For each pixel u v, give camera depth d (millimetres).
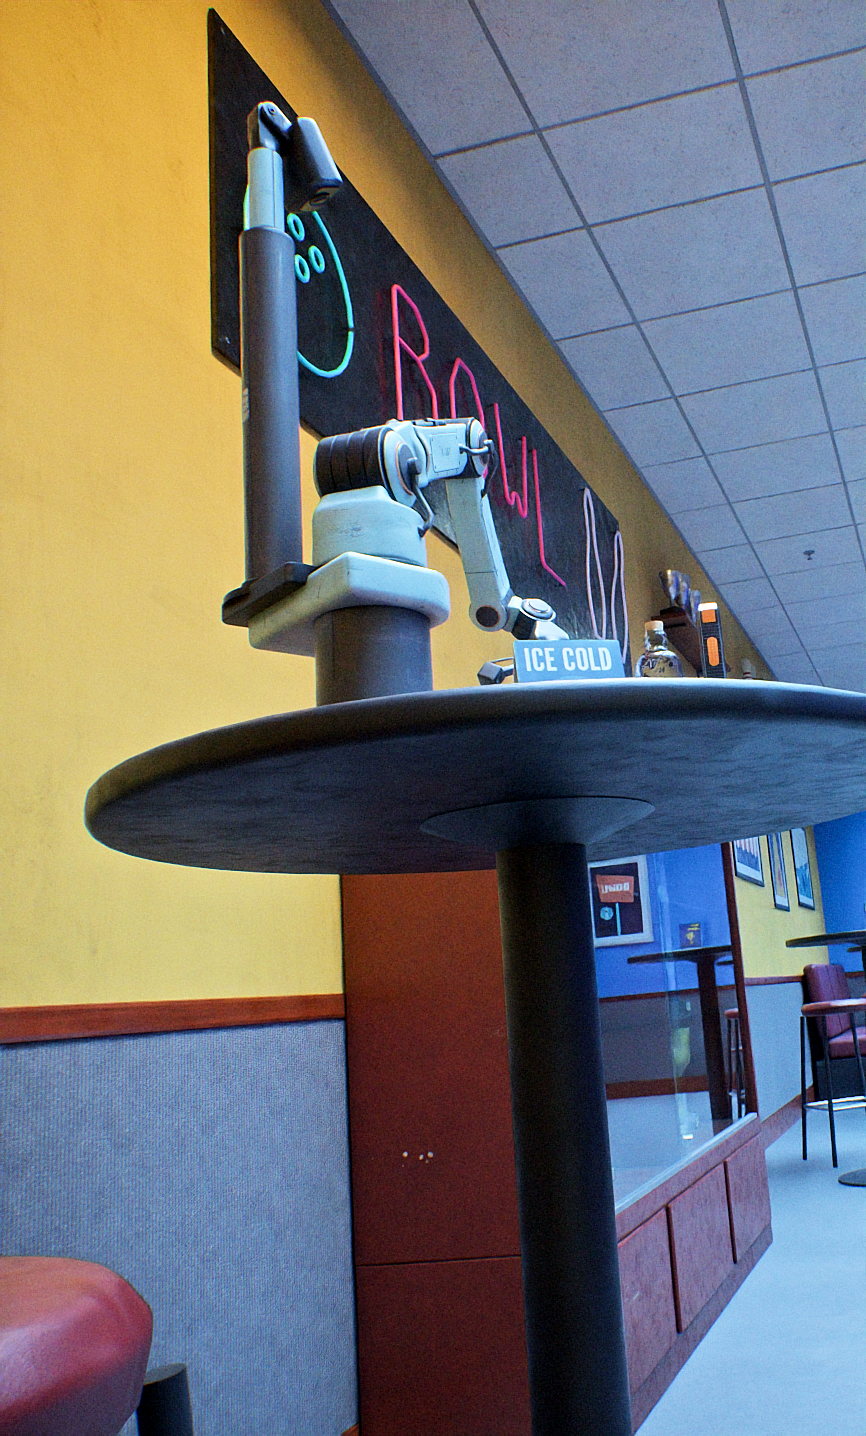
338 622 1006
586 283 4216
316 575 1011
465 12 3027
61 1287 500
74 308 1868
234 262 2335
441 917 2339
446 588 1059
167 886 1886
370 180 3091
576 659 1099
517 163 3585
